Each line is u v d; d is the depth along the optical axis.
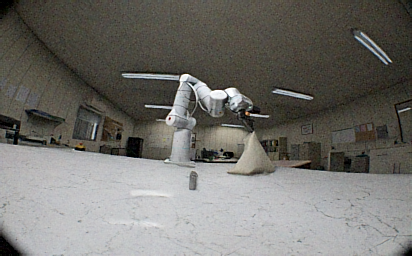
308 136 4.829
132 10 1.004
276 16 1.102
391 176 0.214
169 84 3.128
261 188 0.351
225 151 7.742
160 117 6.635
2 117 0.319
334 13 0.791
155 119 7.153
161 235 0.108
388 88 1.862
